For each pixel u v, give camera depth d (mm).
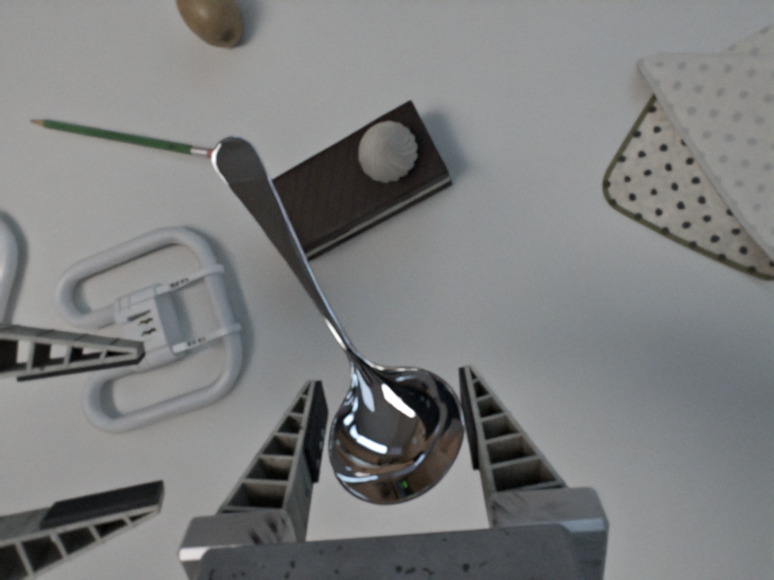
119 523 165
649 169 346
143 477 413
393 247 380
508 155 366
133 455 415
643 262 346
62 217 438
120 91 431
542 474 142
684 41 346
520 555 104
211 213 410
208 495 401
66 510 161
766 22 337
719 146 334
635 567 339
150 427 413
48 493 430
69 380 430
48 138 444
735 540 328
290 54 402
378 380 195
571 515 121
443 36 379
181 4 374
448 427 178
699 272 339
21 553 153
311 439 161
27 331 157
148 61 427
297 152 398
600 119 355
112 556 415
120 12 435
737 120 330
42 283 439
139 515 165
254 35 409
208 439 403
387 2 388
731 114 330
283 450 165
